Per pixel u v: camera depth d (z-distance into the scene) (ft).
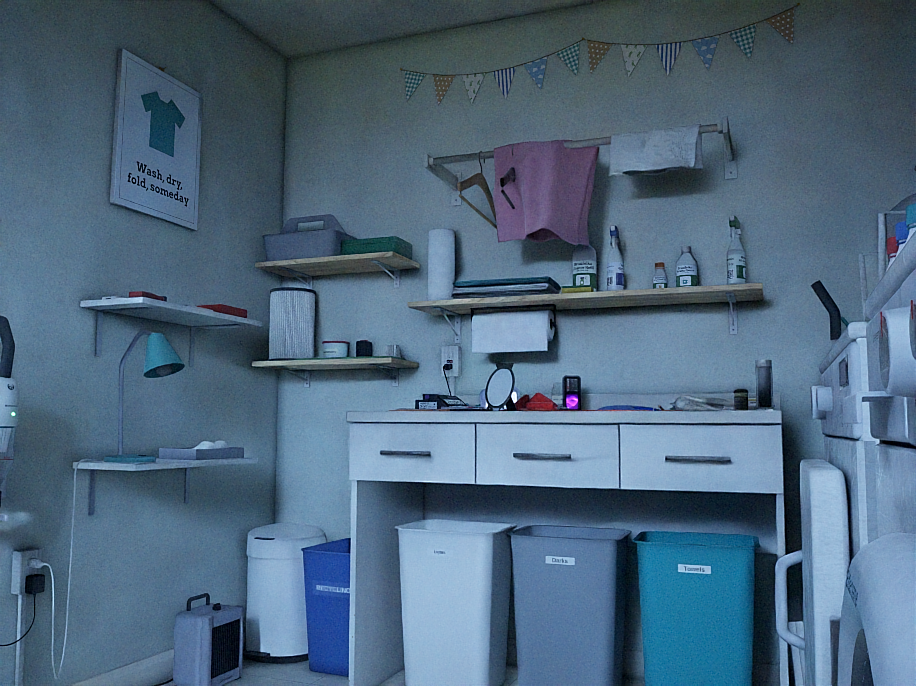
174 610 9.174
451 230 10.021
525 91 10.319
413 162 10.813
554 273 9.956
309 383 11.074
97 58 8.349
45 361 7.645
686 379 9.264
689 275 9.111
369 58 11.218
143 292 7.962
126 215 8.681
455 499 10.043
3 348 6.649
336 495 10.771
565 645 8.142
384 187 10.939
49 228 7.732
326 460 10.875
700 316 9.271
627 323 9.571
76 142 8.066
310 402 11.048
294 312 10.535
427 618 8.708
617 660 8.254
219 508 9.986
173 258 9.354
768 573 8.753
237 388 10.403
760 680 8.642
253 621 9.801
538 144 9.126
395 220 10.830
